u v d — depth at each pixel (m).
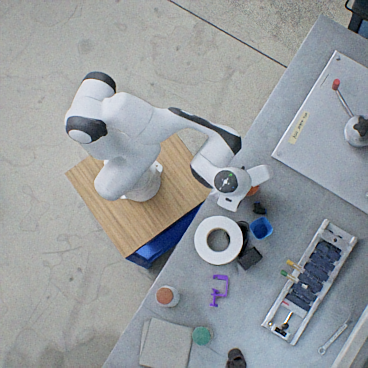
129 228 3.067
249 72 3.853
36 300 3.773
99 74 2.485
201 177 2.565
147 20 3.928
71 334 3.738
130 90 3.884
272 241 2.834
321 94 2.882
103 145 2.600
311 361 2.766
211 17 3.906
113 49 3.919
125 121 2.419
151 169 2.988
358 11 3.122
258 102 3.828
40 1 3.983
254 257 2.736
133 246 3.056
